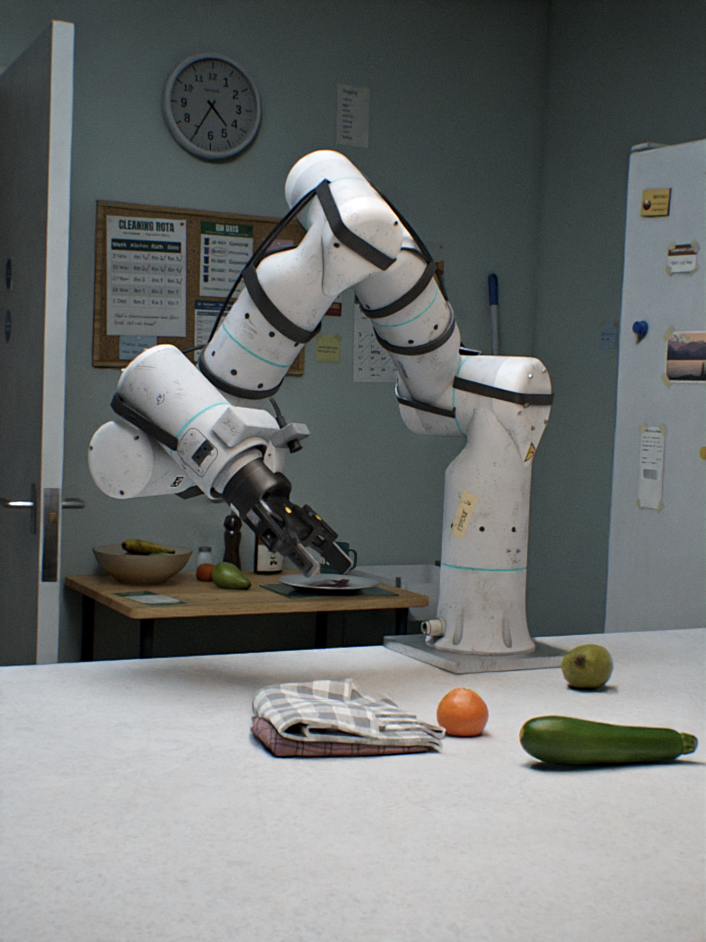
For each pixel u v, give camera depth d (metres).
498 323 4.397
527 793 1.398
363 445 4.216
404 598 3.633
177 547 3.827
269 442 1.727
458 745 1.575
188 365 1.788
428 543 4.346
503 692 1.861
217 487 1.749
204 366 1.834
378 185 4.170
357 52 4.104
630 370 3.042
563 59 4.322
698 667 2.088
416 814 1.314
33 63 3.046
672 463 2.921
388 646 2.133
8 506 2.963
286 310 1.785
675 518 2.912
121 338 3.841
